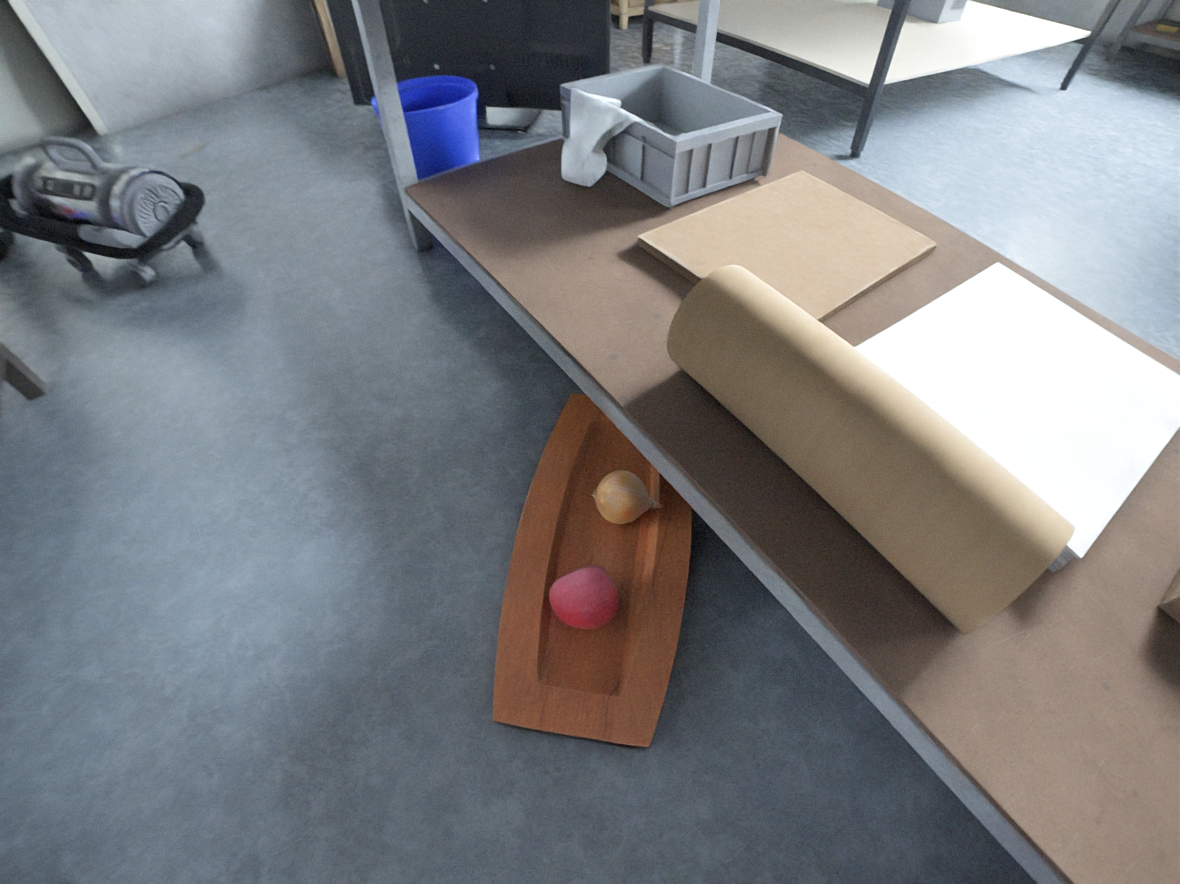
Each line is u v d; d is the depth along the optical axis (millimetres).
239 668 706
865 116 1540
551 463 887
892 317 888
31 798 593
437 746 656
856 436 558
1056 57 2616
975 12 2233
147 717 659
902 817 595
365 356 1077
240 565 802
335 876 562
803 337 617
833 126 1807
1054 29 2097
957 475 505
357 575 796
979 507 487
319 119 1884
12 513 852
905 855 570
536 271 954
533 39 1546
